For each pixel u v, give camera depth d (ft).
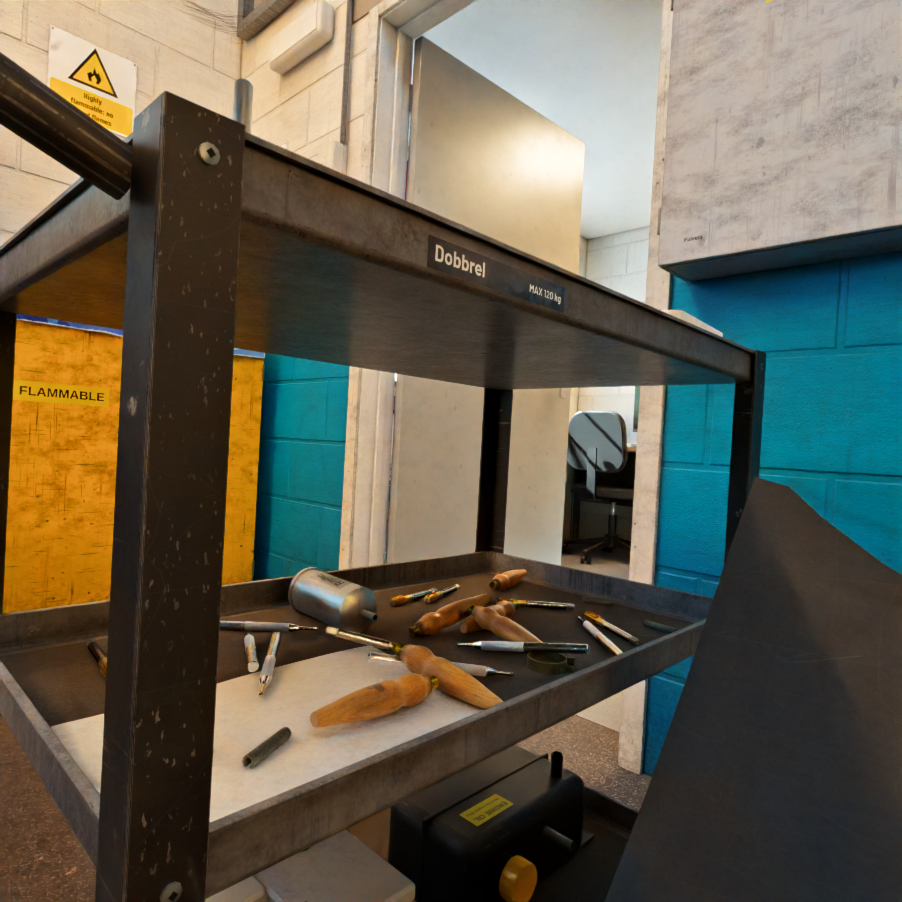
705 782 1.552
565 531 15.785
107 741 0.932
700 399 4.218
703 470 4.196
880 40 3.180
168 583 0.889
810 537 1.554
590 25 7.896
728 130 3.701
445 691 1.703
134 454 0.891
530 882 2.307
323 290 1.419
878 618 1.443
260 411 7.863
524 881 2.279
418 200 7.079
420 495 7.312
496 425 3.699
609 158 11.431
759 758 1.507
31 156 7.290
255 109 8.711
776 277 3.905
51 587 6.298
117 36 7.883
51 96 0.860
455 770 1.390
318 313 1.687
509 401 3.635
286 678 1.775
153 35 8.190
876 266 3.538
